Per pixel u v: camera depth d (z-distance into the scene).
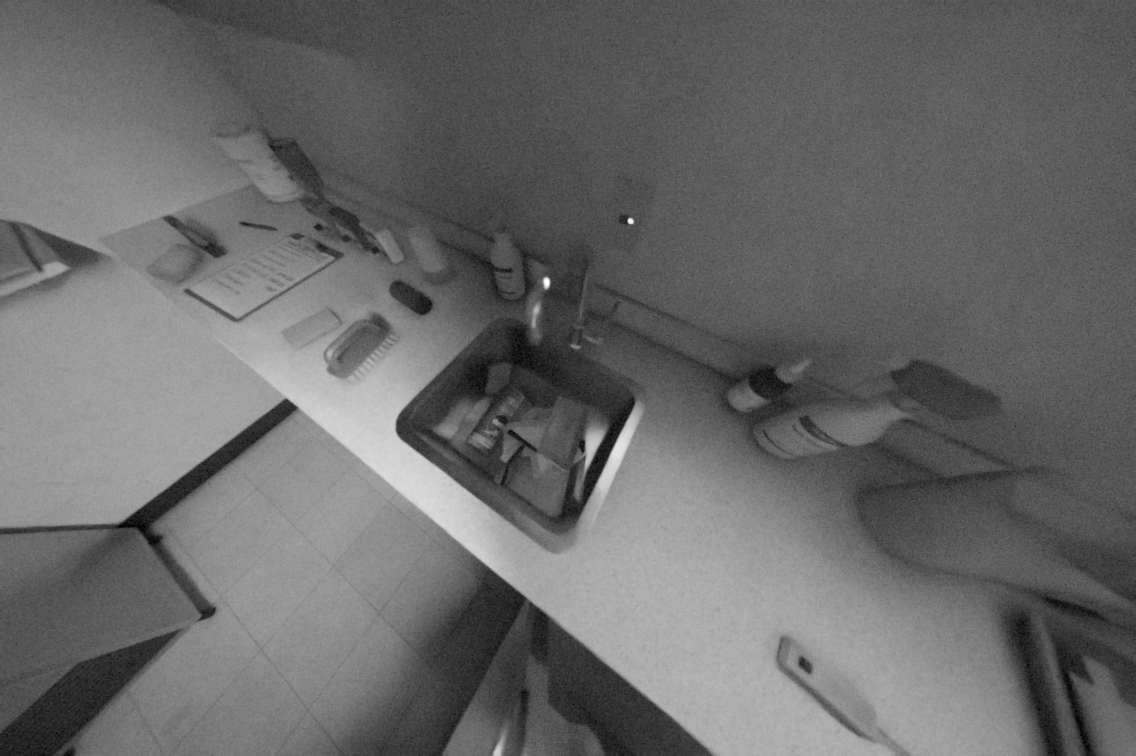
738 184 0.331
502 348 0.672
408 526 1.141
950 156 0.238
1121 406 0.299
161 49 0.668
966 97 0.215
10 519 0.808
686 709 0.310
